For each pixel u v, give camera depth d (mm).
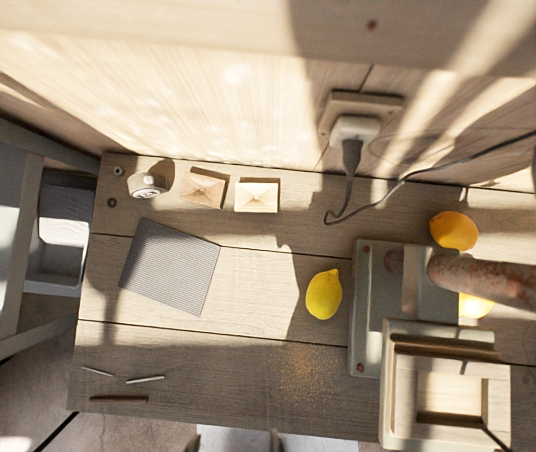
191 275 500
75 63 243
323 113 277
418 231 512
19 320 1252
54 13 163
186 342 493
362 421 481
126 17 160
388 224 514
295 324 497
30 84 291
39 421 1211
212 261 503
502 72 175
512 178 452
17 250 418
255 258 508
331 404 483
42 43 219
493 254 508
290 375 488
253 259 508
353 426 480
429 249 344
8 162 422
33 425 1209
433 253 344
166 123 363
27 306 1258
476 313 438
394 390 306
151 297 497
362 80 232
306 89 249
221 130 368
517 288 213
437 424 300
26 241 432
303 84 241
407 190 520
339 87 241
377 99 242
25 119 400
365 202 518
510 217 515
